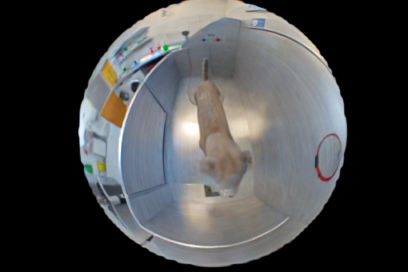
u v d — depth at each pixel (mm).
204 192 468
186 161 536
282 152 252
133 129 221
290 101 182
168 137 585
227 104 684
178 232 99
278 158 275
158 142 435
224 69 736
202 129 314
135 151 222
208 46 437
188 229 135
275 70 198
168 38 519
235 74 694
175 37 557
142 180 215
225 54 535
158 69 325
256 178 455
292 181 151
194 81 783
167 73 463
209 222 204
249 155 178
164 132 513
